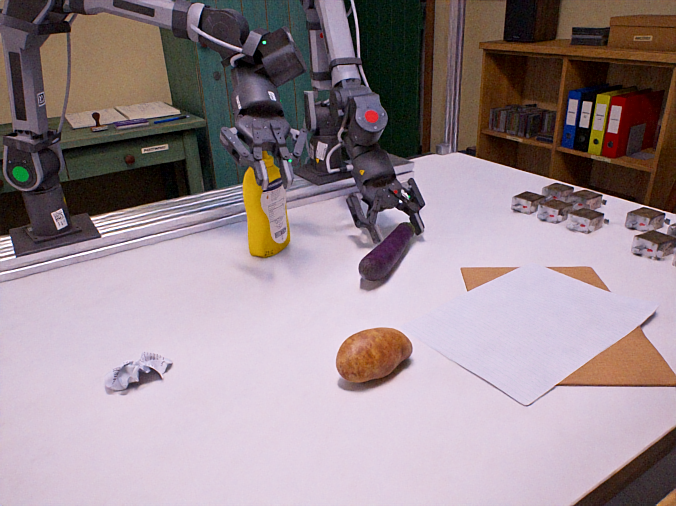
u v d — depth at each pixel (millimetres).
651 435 557
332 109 1030
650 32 2092
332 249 990
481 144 2911
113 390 654
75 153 1856
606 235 999
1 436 591
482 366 662
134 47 2267
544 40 2589
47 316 815
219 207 1094
